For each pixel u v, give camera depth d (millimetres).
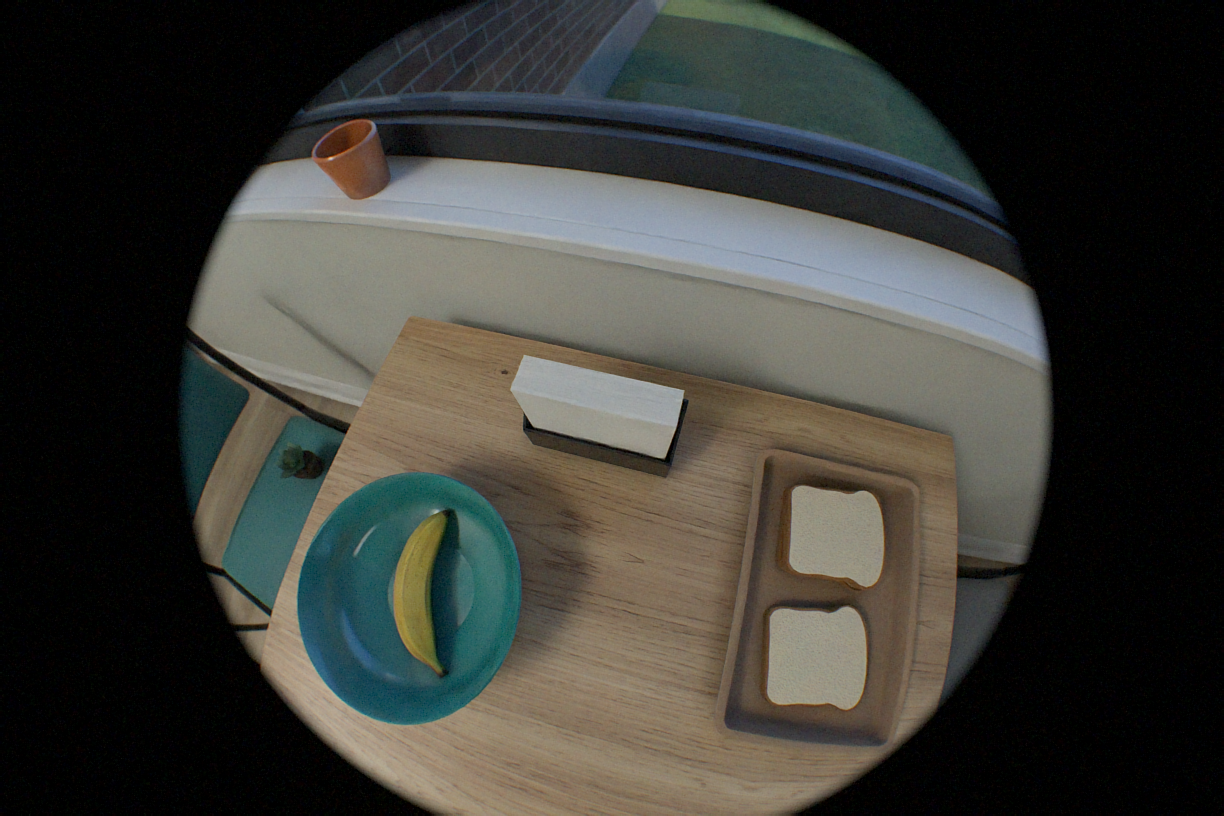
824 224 369
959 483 680
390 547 412
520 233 371
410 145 416
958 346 374
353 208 397
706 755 341
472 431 480
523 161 410
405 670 357
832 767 326
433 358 524
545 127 369
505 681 372
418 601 369
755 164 349
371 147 361
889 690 343
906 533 401
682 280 410
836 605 386
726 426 476
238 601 1046
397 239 461
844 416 478
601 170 399
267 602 648
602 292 463
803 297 350
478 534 412
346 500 377
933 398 469
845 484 440
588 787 331
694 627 390
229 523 1151
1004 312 327
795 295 350
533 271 460
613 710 360
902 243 360
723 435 472
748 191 377
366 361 930
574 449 441
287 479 745
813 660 358
